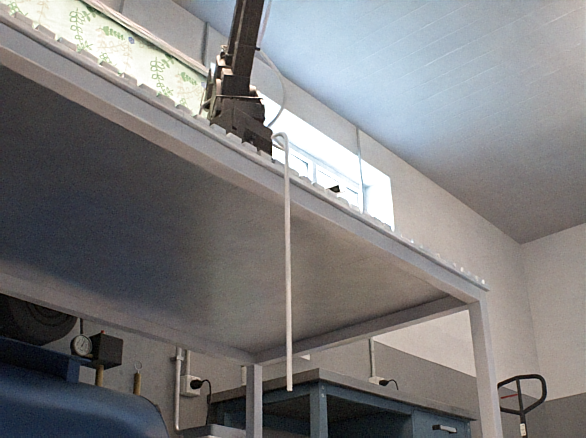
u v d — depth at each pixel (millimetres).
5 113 1013
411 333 4280
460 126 4593
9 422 1598
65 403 1770
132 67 2159
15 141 1079
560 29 3764
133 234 1377
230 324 1854
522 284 5973
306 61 3994
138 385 2129
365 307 1763
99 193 1231
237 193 1244
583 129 4635
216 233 1380
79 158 1129
